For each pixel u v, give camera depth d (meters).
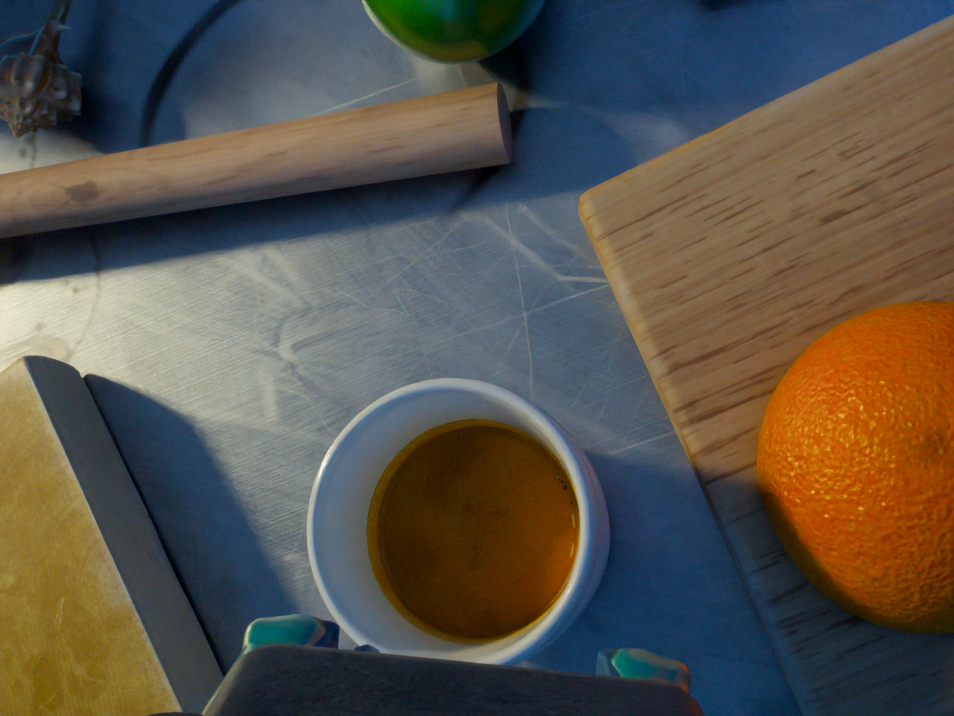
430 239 0.364
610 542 0.338
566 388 0.348
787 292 0.319
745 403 0.318
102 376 0.383
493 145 0.345
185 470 0.372
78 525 0.344
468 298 0.358
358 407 0.361
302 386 0.367
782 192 0.323
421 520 0.317
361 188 0.371
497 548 0.311
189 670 0.343
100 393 0.382
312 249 0.372
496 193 0.361
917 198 0.315
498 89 0.348
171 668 0.335
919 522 0.272
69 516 0.345
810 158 0.323
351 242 0.370
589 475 0.285
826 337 0.304
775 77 0.347
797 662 0.306
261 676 0.083
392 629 0.297
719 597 0.330
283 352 0.370
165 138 0.390
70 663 0.338
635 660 0.191
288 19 0.386
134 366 0.381
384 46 0.377
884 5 0.342
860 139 0.321
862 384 0.282
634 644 0.333
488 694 0.084
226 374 0.373
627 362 0.345
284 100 0.382
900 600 0.283
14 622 0.345
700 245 0.326
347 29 0.380
